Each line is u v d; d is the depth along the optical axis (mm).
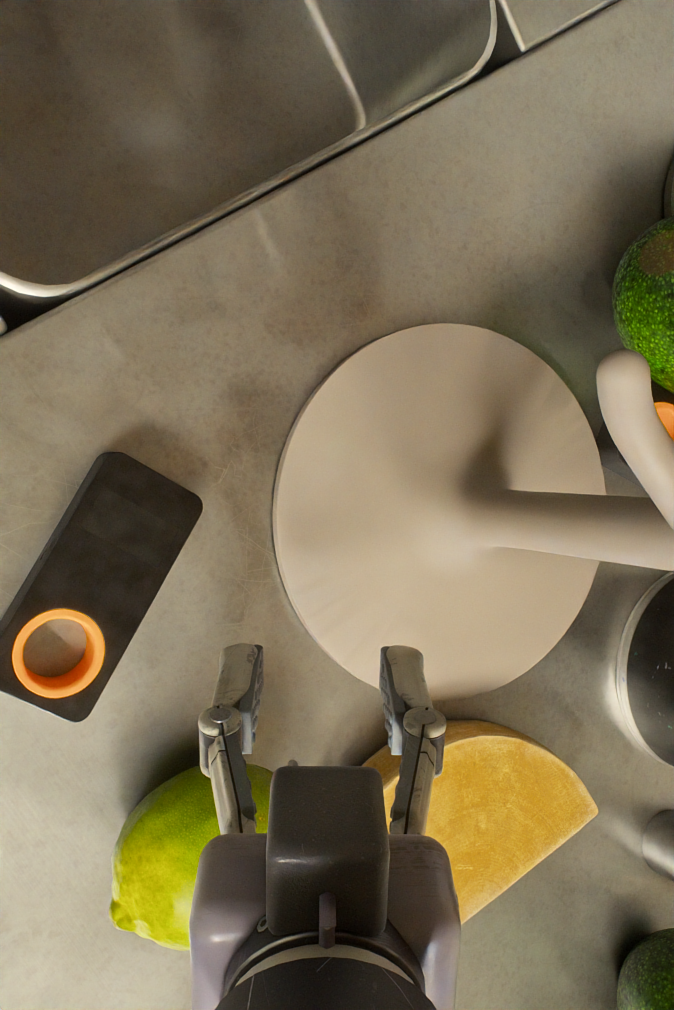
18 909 341
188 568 362
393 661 289
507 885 389
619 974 438
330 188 380
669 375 399
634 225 442
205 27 486
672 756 433
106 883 353
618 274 395
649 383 246
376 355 383
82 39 462
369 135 389
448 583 389
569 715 436
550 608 418
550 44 420
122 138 471
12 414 335
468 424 392
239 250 366
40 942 345
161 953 363
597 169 432
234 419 367
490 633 404
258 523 373
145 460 354
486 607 400
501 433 399
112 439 349
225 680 280
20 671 321
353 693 391
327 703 387
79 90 462
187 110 483
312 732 385
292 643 380
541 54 418
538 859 395
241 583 370
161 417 356
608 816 446
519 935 428
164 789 331
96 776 351
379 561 379
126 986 358
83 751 348
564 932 438
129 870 317
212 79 488
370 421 379
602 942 446
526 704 426
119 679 353
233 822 228
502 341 407
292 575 372
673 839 440
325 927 175
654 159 445
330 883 177
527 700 426
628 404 247
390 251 392
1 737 337
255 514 372
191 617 363
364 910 179
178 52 480
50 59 456
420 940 188
